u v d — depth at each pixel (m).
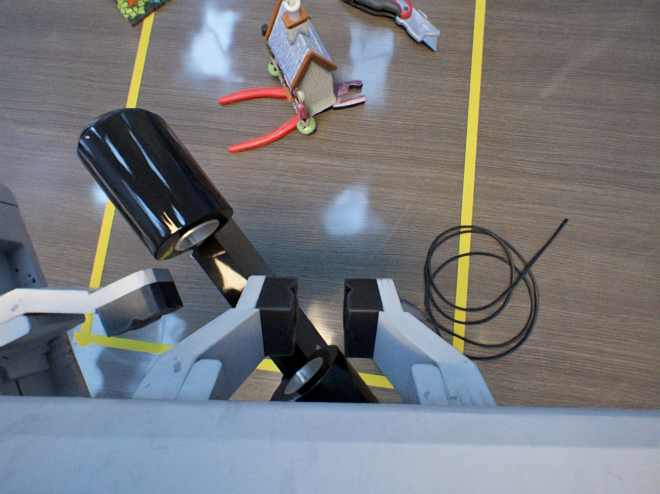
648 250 0.371
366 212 0.389
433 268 0.378
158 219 0.072
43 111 0.422
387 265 0.380
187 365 0.058
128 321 0.088
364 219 0.388
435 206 0.387
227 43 0.424
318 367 0.081
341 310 0.376
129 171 0.072
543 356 0.361
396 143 0.398
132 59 0.427
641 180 0.381
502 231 0.380
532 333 0.364
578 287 0.369
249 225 0.393
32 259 0.110
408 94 0.405
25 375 0.093
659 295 0.364
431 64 0.409
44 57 0.432
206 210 0.075
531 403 0.355
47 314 0.092
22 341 0.090
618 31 0.405
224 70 0.419
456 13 0.416
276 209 0.394
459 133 0.396
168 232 0.072
